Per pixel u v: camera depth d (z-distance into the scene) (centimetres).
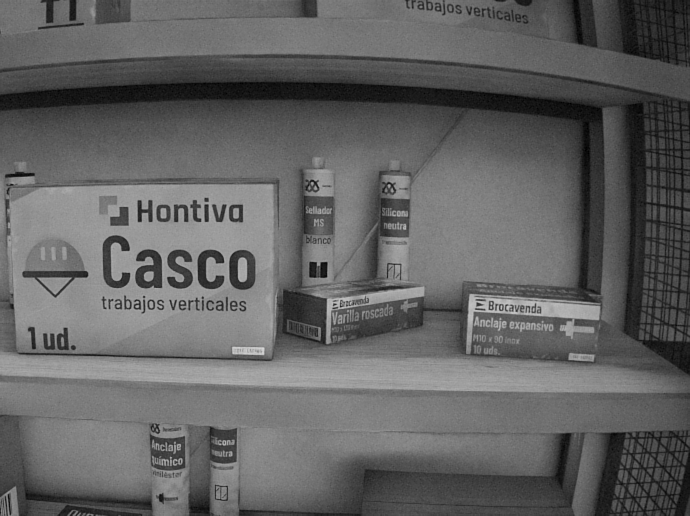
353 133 113.4
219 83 109.6
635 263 105.4
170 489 117.2
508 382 73.8
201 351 84.7
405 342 92.0
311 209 107.8
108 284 84.3
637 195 102.8
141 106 117.7
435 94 104.6
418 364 81.6
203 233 81.6
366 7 79.2
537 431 68.9
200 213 81.1
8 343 93.5
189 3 112.5
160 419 74.9
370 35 63.2
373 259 117.5
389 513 91.3
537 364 80.6
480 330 84.3
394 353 86.6
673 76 57.8
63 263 84.5
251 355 84.0
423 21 78.8
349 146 114.0
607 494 114.8
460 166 111.7
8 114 121.4
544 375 76.0
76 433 132.6
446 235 114.6
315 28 63.9
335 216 116.9
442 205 113.6
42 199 83.3
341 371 79.3
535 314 81.7
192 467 130.5
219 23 65.1
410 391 71.8
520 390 70.9
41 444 134.3
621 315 112.0
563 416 68.1
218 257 81.9
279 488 128.9
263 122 115.3
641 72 58.6
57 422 132.7
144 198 81.6
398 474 103.2
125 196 81.9
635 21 94.0
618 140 105.3
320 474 127.1
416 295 99.3
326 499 128.0
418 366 80.8
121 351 86.0
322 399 71.8
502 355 84.1
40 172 122.9
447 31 61.8
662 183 105.2
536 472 120.7
